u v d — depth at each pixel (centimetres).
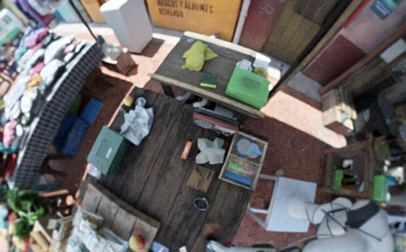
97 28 238.1
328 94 153.9
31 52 93.4
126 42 171.2
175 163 69.9
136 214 54.6
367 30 70.0
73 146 125.6
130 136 71.7
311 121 154.6
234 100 77.7
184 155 65.4
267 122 153.2
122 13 123.2
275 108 160.5
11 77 186.8
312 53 40.6
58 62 81.4
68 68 93.2
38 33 97.1
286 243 98.1
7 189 47.5
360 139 116.5
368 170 64.4
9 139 49.5
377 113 85.2
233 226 57.1
